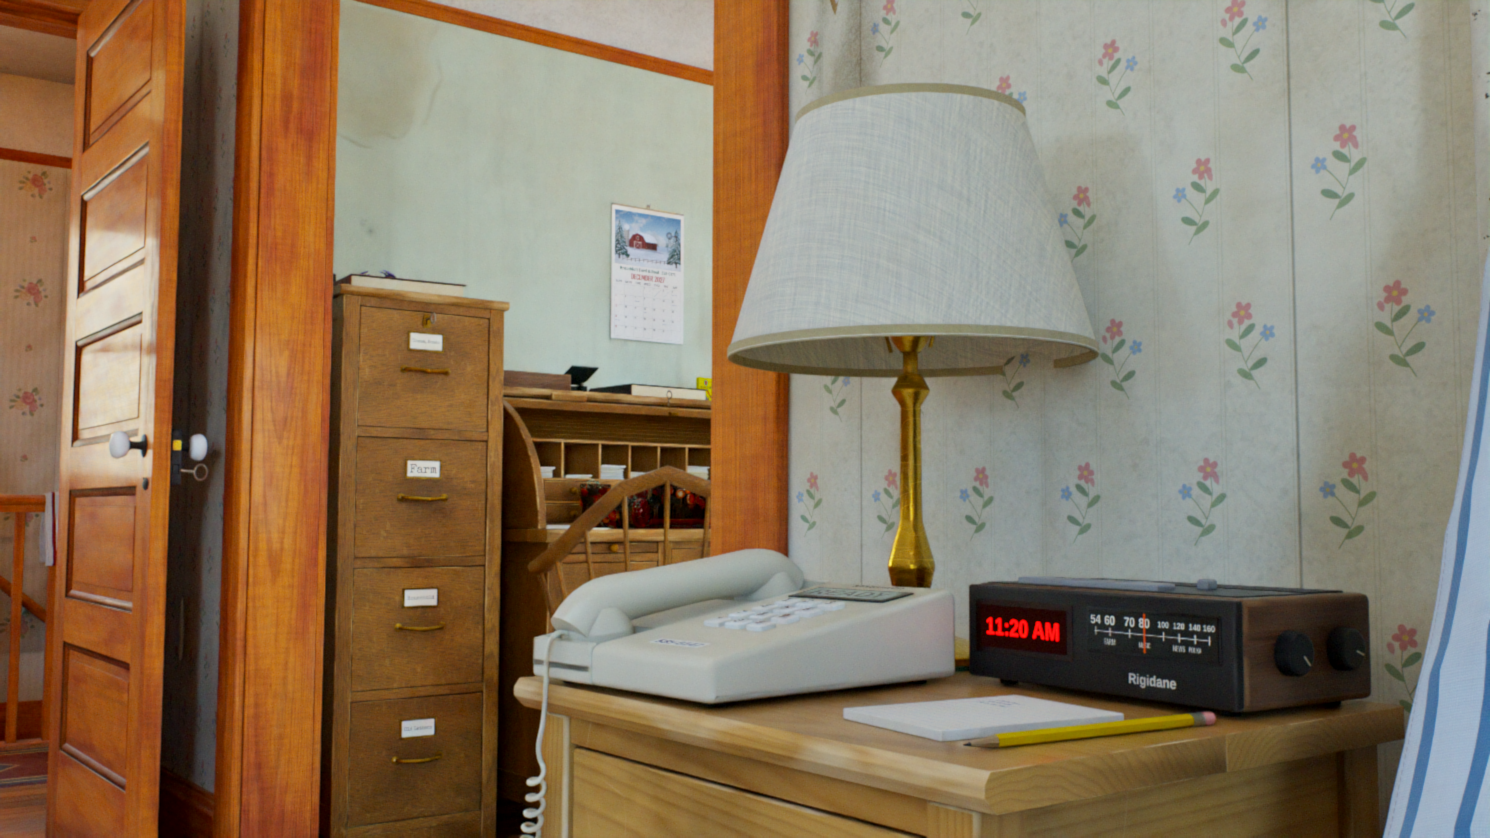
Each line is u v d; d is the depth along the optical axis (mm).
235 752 2740
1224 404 1020
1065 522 1132
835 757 690
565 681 930
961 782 622
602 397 3902
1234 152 1023
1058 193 1155
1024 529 1167
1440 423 893
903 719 729
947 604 937
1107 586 871
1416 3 919
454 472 3294
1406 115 920
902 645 905
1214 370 1028
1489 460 600
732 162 1491
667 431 4226
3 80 5714
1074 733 699
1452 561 606
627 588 934
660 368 4493
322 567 2867
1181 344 1052
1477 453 614
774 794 752
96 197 3254
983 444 1209
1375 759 840
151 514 2699
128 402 2906
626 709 845
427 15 4050
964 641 1054
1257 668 776
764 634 855
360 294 3171
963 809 637
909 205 979
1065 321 991
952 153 995
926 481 1262
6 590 5533
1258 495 994
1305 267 973
